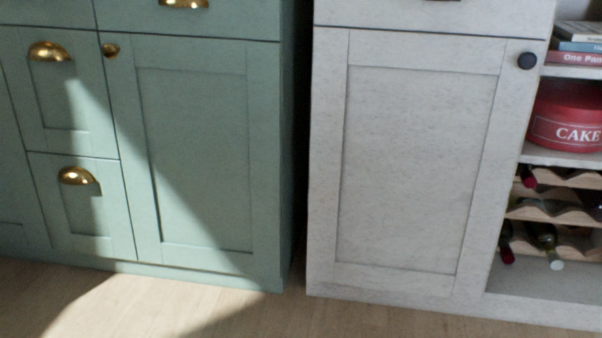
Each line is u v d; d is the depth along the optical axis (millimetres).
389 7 884
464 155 1004
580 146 1002
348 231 1139
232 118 1038
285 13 957
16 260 1371
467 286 1149
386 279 1178
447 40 895
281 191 1119
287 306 1241
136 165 1125
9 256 1375
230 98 1017
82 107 1085
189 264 1244
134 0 943
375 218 1111
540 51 878
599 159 988
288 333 1160
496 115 946
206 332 1156
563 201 1453
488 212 1048
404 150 1020
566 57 924
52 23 993
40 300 1233
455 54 905
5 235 1301
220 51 964
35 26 1014
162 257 1248
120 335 1139
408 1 874
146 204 1174
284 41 974
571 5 1203
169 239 1225
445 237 1105
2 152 1170
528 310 1186
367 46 924
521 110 934
